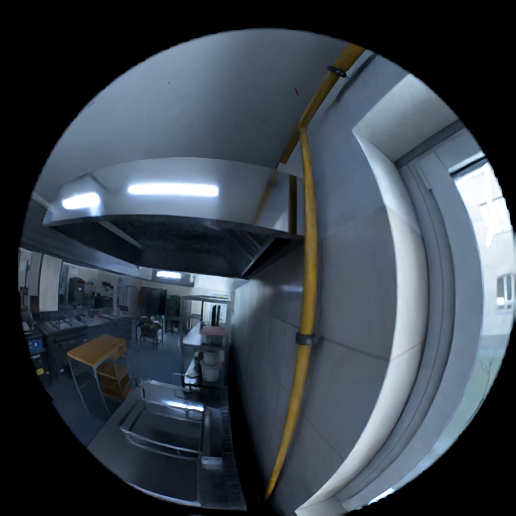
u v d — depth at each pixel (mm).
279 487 204
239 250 953
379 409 142
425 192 202
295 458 248
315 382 314
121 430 256
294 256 563
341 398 217
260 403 713
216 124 649
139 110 302
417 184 220
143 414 546
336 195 334
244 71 251
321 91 226
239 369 1780
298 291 497
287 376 468
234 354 2699
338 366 257
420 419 108
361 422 146
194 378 1527
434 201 182
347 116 230
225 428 688
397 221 194
